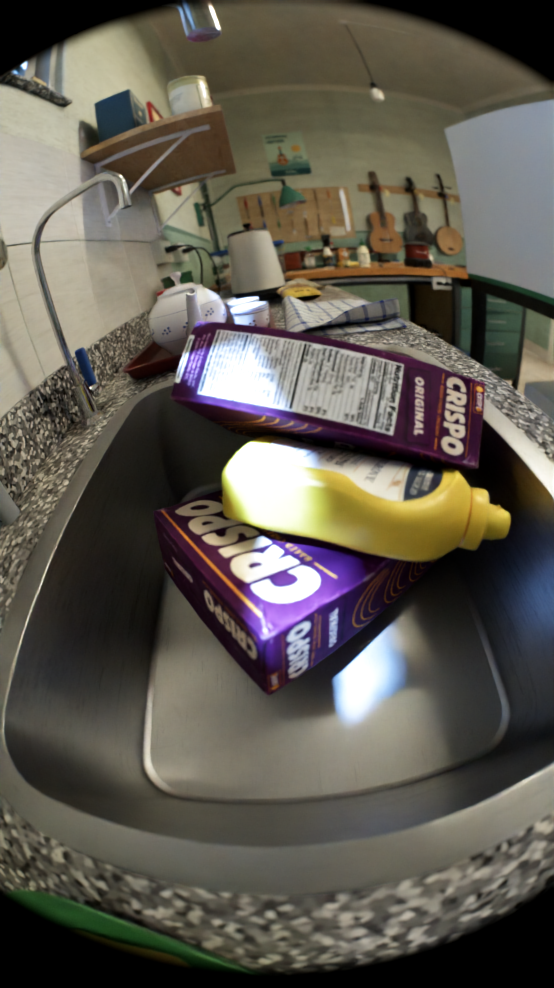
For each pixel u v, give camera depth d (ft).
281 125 5.467
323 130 5.580
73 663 0.537
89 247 1.245
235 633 0.574
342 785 0.527
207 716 0.733
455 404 0.615
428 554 0.555
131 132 0.845
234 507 0.683
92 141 0.926
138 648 0.831
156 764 0.611
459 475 0.589
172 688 0.808
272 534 0.753
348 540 0.609
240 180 6.968
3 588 0.518
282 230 8.238
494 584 0.712
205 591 0.645
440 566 0.978
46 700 0.411
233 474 0.671
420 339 1.214
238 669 0.842
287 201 4.112
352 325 1.453
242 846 0.177
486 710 0.574
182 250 2.916
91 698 0.547
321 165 6.609
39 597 0.502
